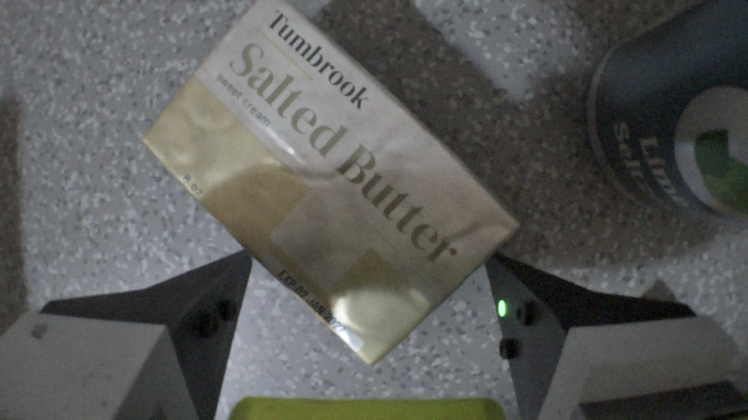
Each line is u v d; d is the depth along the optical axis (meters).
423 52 0.147
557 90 0.144
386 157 0.113
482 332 0.157
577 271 0.151
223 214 0.119
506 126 0.147
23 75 0.161
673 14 0.089
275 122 0.114
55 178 0.165
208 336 0.094
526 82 0.145
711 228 0.144
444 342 0.159
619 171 0.122
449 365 0.160
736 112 0.062
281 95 0.113
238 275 0.125
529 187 0.149
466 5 0.143
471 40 0.145
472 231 0.113
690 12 0.079
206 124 0.116
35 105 0.162
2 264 0.174
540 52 0.143
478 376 0.159
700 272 0.147
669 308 0.085
